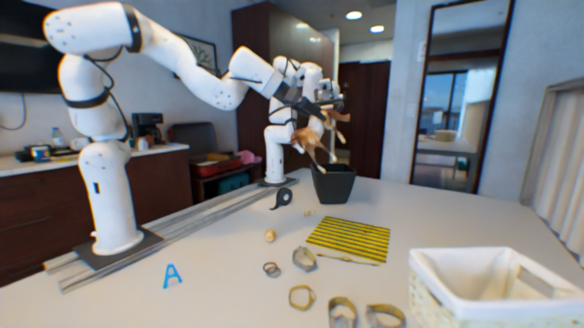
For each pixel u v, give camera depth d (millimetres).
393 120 2120
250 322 494
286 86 631
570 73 1516
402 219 962
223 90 580
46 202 1309
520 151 1714
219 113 2957
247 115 3097
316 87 928
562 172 890
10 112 1514
